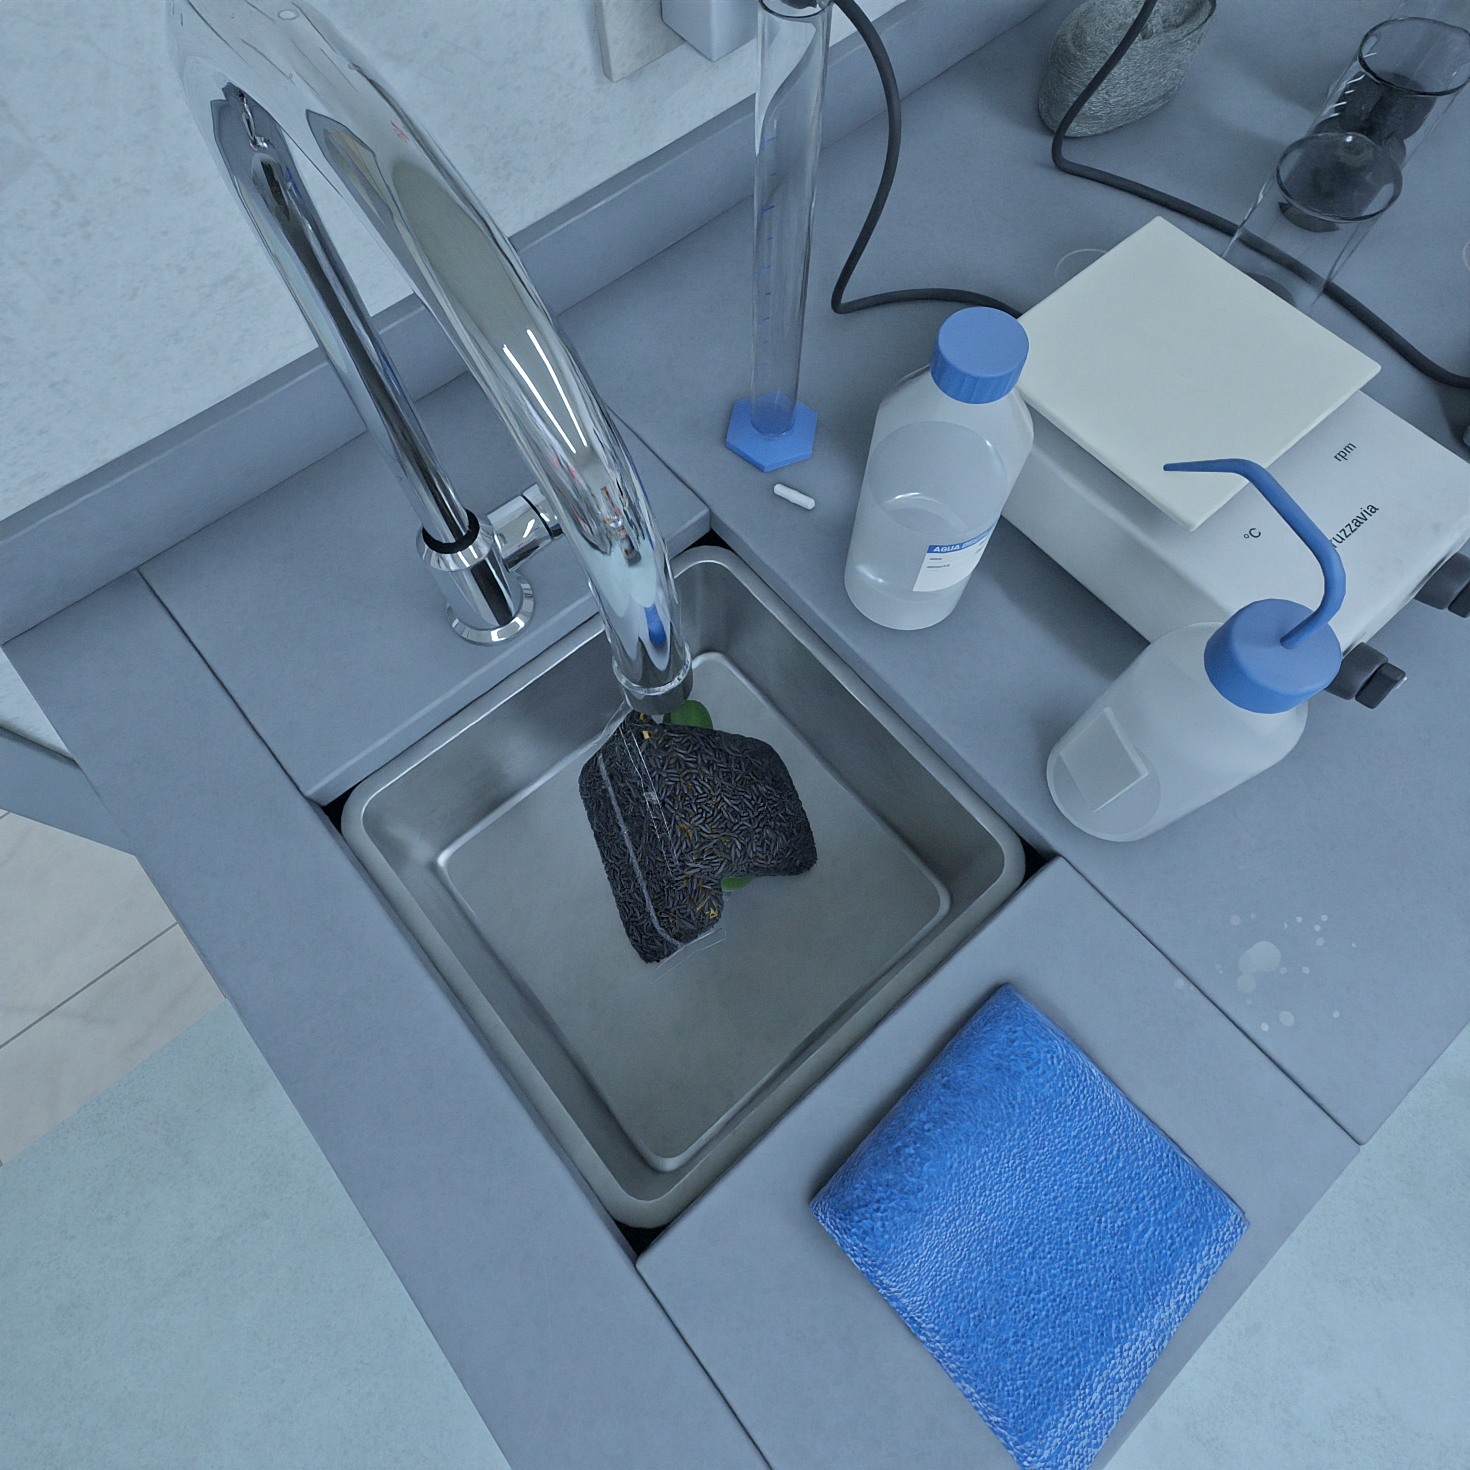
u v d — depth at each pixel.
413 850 0.597
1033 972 0.459
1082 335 0.493
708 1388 0.394
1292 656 0.334
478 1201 0.420
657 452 0.582
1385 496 0.480
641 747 0.527
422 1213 0.418
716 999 0.607
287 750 0.504
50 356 0.449
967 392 0.370
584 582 0.545
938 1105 0.420
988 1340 0.396
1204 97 0.704
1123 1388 0.393
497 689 0.546
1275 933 0.467
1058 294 0.504
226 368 0.511
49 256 0.420
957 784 0.523
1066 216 0.659
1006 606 0.539
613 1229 0.425
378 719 0.511
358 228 0.504
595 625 0.562
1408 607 0.521
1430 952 0.464
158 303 0.464
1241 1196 0.422
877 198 0.514
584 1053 0.594
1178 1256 0.409
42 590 0.518
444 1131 0.431
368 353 0.341
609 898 0.632
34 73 0.373
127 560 0.539
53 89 0.380
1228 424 0.471
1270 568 0.464
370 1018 0.450
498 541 0.478
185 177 0.432
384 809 0.541
